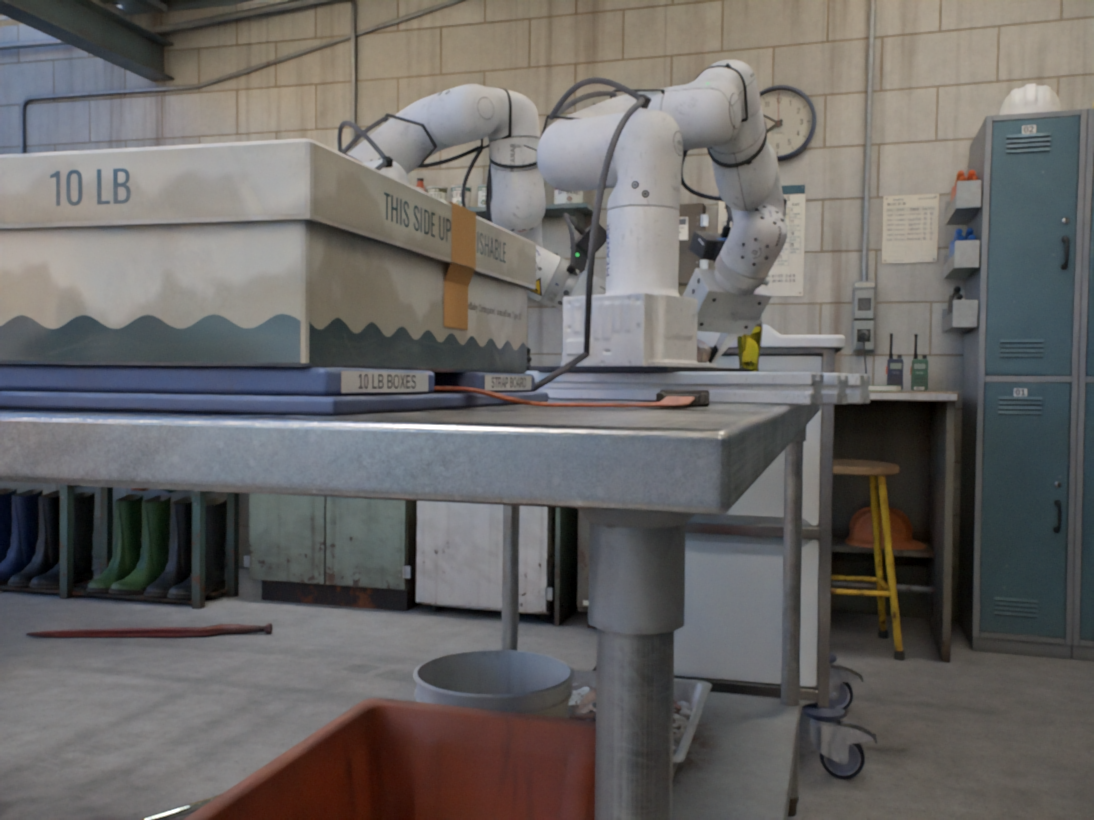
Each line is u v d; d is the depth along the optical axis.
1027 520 3.358
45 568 4.267
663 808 0.482
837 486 3.942
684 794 1.630
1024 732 2.633
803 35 3.956
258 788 1.060
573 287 1.540
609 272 1.102
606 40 4.177
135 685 2.937
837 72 3.924
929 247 3.841
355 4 4.471
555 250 4.262
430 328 0.694
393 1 4.442
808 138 3.918
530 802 1.250
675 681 2.047
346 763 1.226
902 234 3.866
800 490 2.072
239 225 0.543
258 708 2.737
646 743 0.476
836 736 2.284
